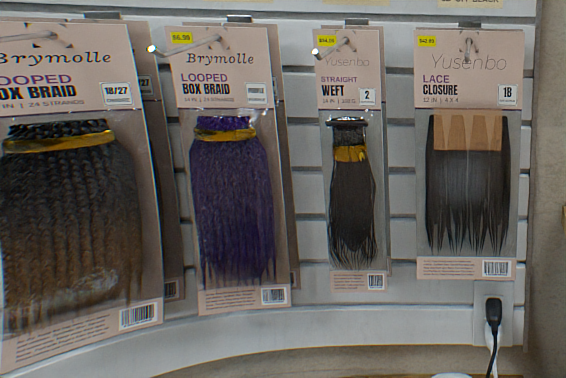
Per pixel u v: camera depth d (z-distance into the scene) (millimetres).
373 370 771
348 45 574
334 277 660
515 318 730
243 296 665
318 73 583
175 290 695
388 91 646
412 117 655
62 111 591
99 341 725
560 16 646
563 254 729
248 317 721
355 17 632
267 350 734
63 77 580
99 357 721
